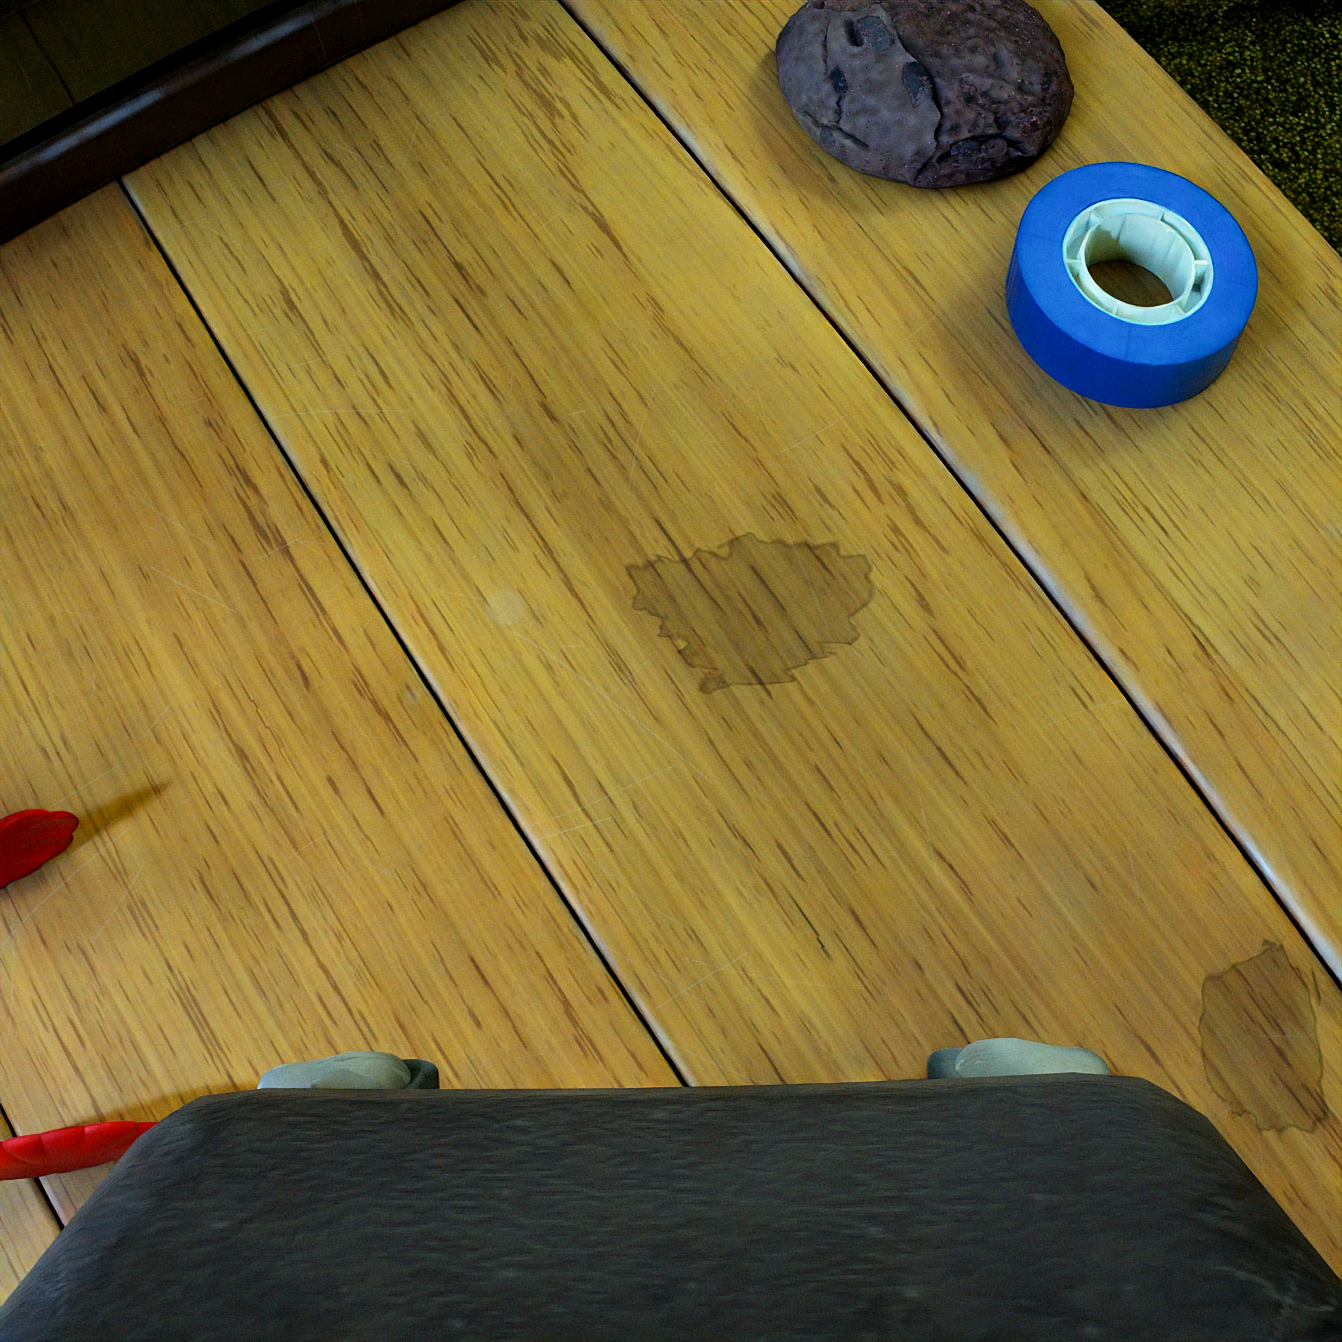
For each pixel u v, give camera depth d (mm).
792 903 369
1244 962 362
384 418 413
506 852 374
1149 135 443
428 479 407
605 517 403
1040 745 381
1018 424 410
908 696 386
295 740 384
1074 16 458
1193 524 400
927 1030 359
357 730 385
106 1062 358
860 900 369
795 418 411
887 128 424
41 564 401
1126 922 366
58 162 423
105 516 405
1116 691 386
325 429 412
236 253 432
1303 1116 350
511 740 383
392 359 419
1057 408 412
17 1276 341
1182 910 367
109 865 374
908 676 387
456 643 392
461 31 458
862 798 377
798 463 407
